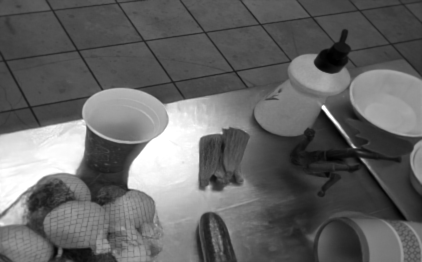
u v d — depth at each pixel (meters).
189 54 1.958
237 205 0.714
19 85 1.731
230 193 0.722
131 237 0.606
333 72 0.689
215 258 0.638
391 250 0.623
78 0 1.994
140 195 0.637
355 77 0.866
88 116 0.640
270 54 2.044
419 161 0.761
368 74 0.833
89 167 0.700
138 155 0.680
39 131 0.714
